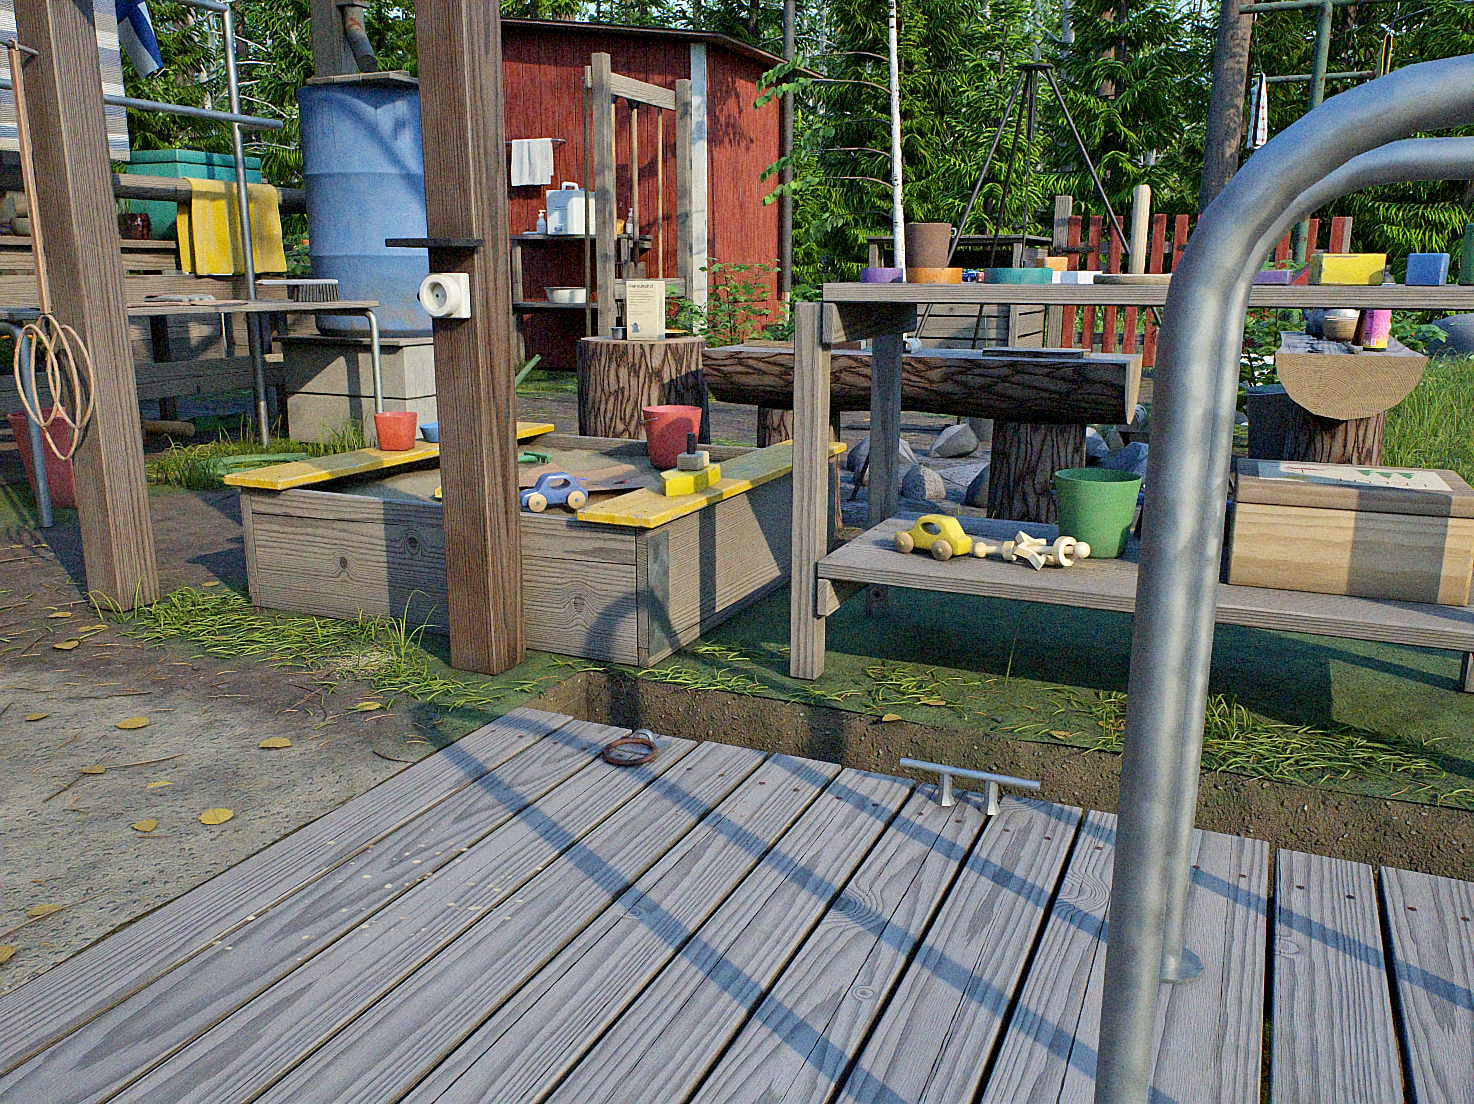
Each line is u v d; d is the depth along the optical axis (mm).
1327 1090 963
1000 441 2767
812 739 1827
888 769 1784
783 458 2493
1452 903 1249
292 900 1250
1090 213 15482
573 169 7452
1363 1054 1008
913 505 3382
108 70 3675
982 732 1718
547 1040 1024
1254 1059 1000
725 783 1538
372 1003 1082
